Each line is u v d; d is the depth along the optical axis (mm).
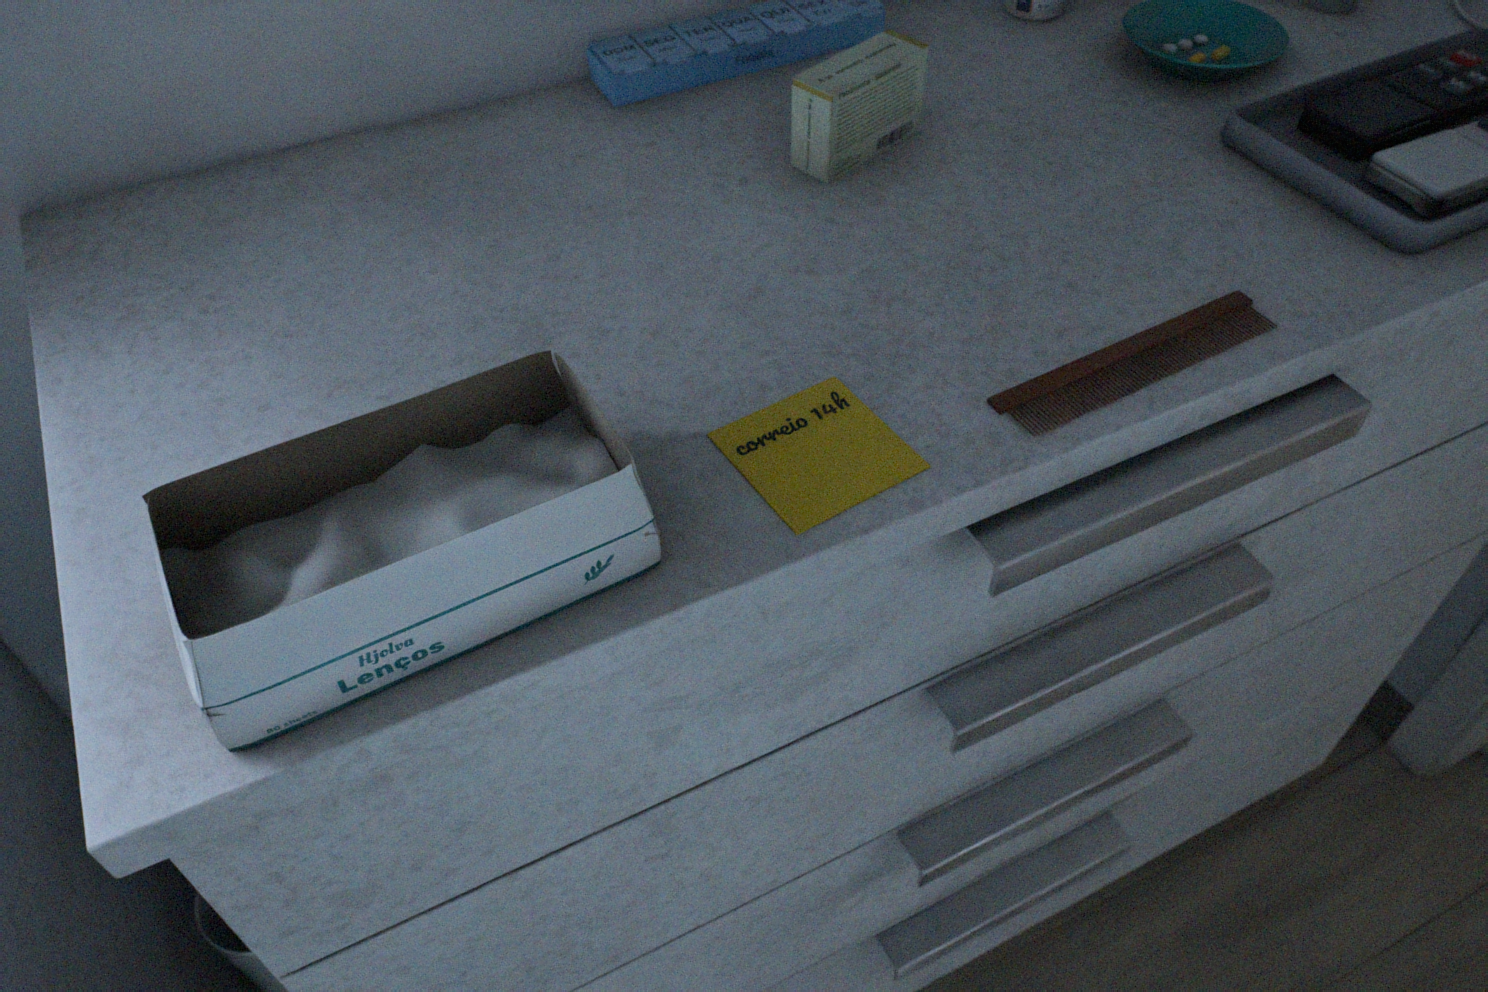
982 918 919
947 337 577
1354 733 1377
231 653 387
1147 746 821
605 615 457
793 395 546
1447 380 696
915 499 499
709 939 750
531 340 579
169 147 688
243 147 708
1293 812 1306
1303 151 691
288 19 671
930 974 1076
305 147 713
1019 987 1175
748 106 743
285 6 665
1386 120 678
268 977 1018
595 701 496
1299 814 1305
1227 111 731
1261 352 566
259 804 417
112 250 638
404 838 499
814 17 775
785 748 614
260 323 591
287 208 665
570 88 762
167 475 515
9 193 664
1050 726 779
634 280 613
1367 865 1262
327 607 395
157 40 646
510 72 756
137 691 435
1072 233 639
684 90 758
